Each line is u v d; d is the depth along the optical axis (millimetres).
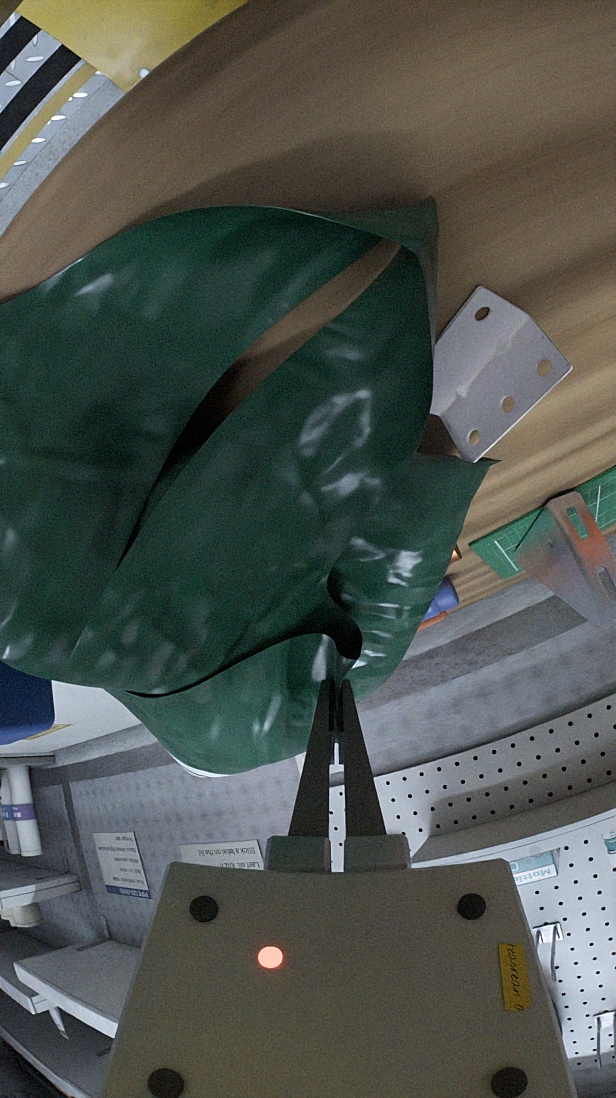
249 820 654
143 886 733
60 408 96
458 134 74
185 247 87
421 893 74
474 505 277
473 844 399
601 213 98
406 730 569
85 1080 431
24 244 72
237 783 684
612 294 132
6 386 87
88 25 319
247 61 52
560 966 346
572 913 367
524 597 533
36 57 338
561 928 366
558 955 353
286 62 54
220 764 188
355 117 68
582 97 62
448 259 110
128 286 92
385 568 178
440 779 506
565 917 369
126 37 364
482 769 483
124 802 817
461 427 168
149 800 780
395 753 568
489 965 56
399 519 163
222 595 136
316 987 55
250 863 628
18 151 480
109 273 87
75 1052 562
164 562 117
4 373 86
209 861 668
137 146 63
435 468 154
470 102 66
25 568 94
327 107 65
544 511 304
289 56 53
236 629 149
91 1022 409
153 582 116
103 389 102
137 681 125
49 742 797
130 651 117
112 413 105
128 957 647
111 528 107
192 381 117
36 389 91
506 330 140
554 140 75
